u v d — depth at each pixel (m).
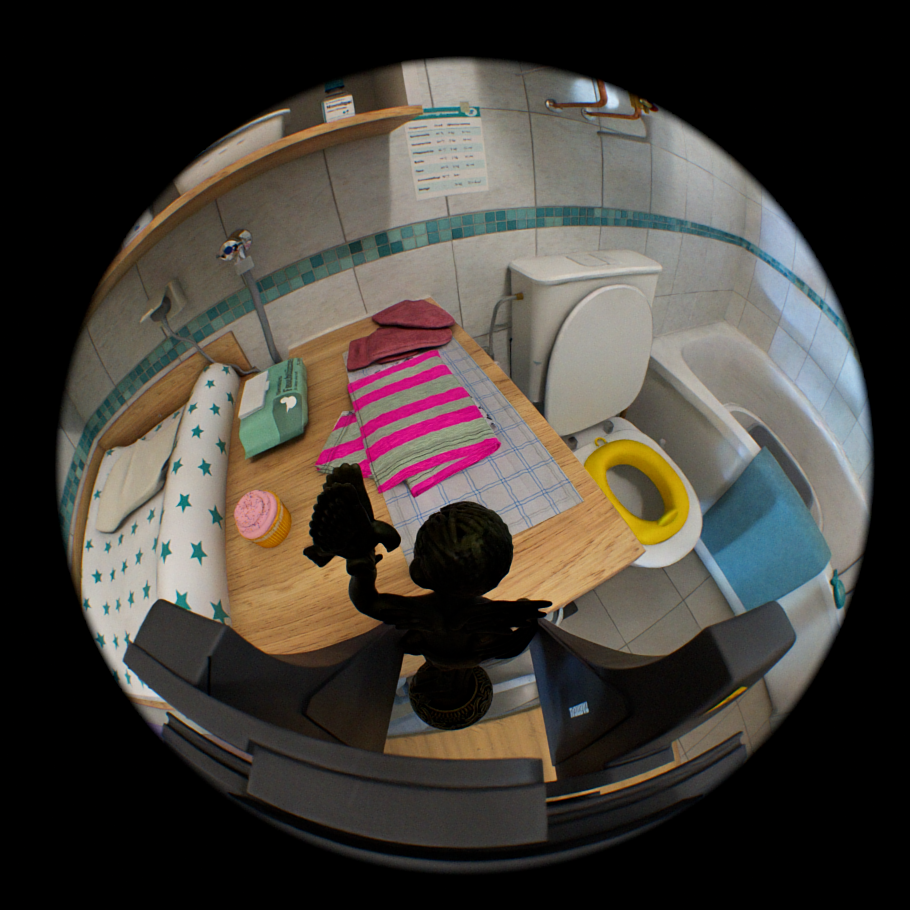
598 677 0.060
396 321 0.503
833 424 0.645
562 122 0.352
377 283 0.550
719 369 1.150
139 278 0.262
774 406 0.961
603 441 0.930
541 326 0.633
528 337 0.681
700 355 1.070
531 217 0.546
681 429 0.951
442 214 0.487
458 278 0.610
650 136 0.274
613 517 0.295
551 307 0.597
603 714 0.053
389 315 0.545
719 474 0.839
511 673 0.939
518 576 0.273
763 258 0.686
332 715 0.055
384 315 0.556
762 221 0.541
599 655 0.072
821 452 0.728
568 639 0.090
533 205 0.524
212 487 0.326
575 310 0.601
